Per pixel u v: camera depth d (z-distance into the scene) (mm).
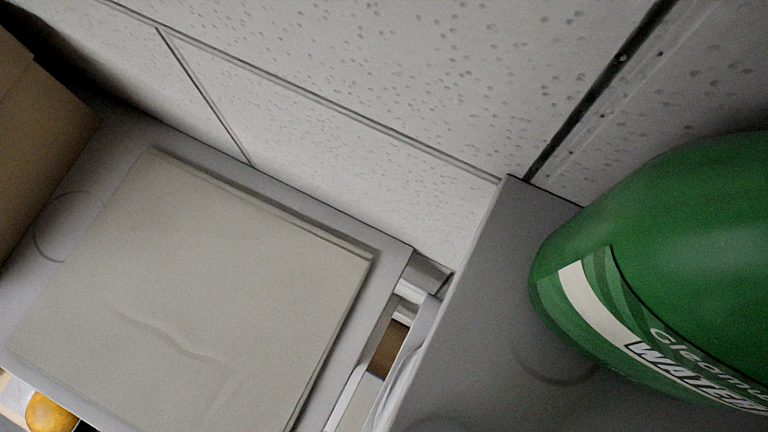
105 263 384
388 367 1097
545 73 133
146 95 374
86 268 383
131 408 348
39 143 377
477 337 174
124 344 363
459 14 129
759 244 80
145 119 432
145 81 339
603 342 139
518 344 173
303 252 385
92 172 416
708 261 88
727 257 85
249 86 251
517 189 193
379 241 392
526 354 172
